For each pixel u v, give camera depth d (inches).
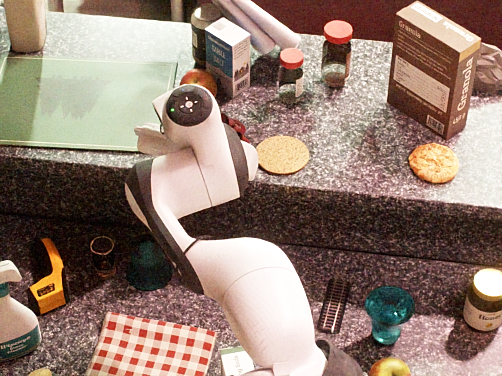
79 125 92.83
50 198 95.55
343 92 95.76
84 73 96.91
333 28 92.90
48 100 94.75
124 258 94.28
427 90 90.61
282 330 61.86
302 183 89.03
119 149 91.08
